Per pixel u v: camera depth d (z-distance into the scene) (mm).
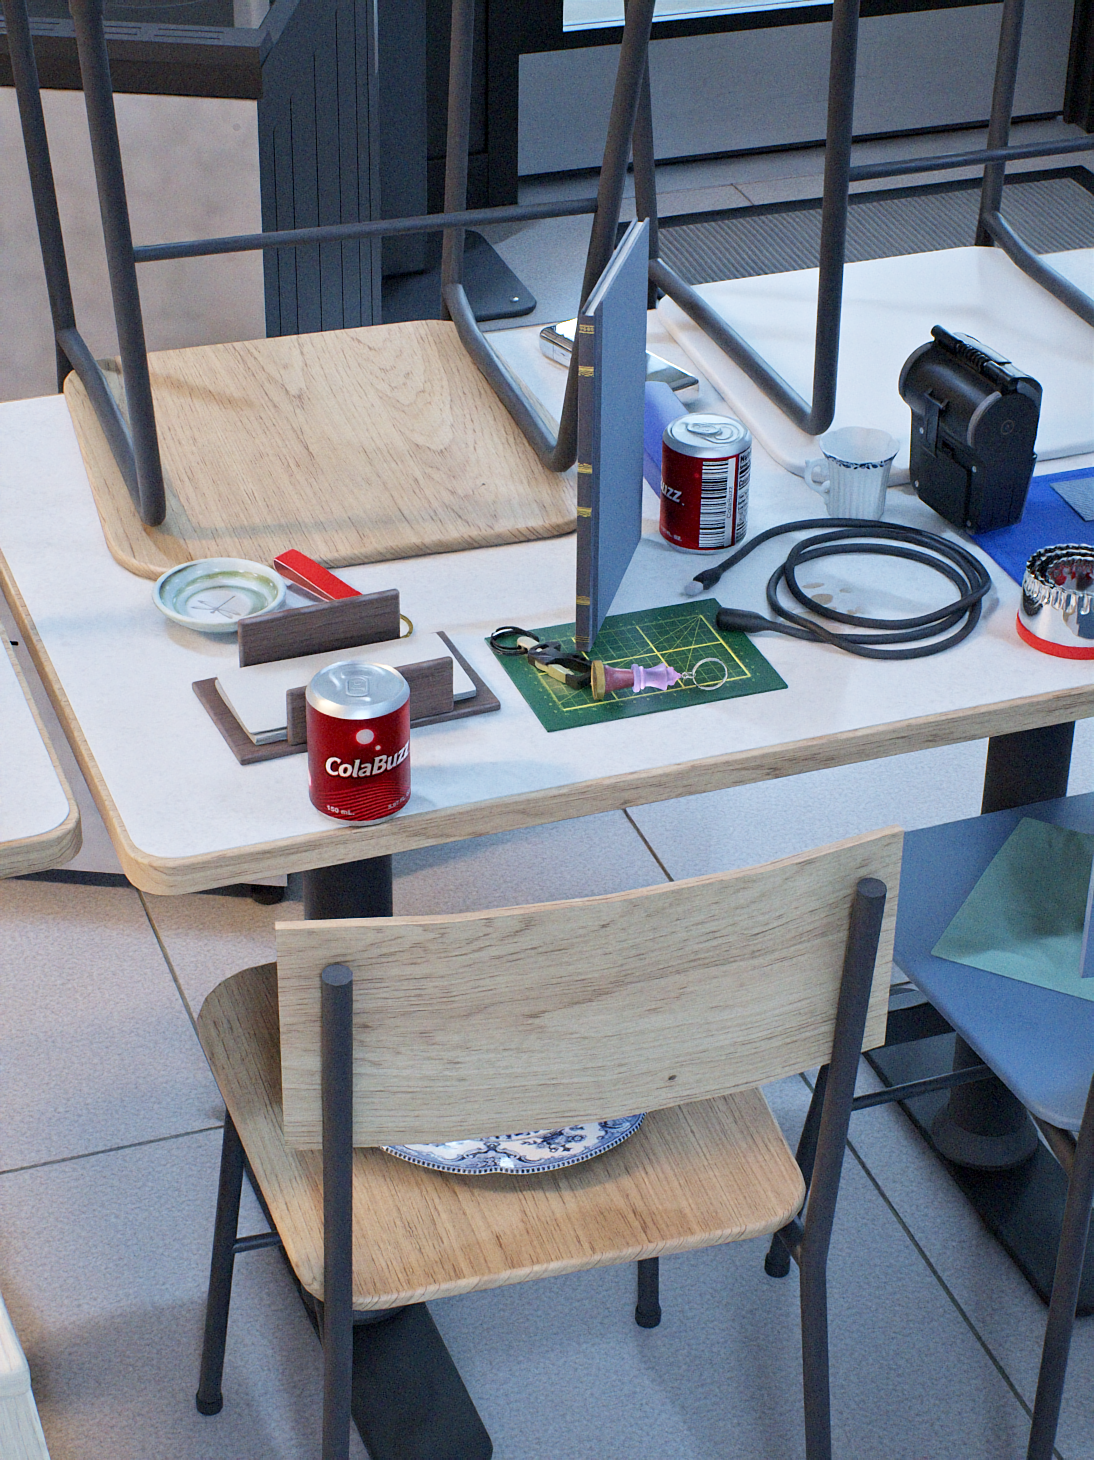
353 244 3280
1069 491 2369
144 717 2080
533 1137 2138
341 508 2317
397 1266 2042
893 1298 2681
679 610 2210
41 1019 3005
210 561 2222
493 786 2013
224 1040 2247
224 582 2220
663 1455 2517
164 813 1980
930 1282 2699
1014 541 2303
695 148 4923
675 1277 2700
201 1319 2647
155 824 1969
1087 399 2496
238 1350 2615
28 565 2259
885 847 1896
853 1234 2752
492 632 2166
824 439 2331
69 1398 2564
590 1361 2609
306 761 2036
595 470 2093
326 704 1928
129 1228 2746
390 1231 2071
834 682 2132
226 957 3096
